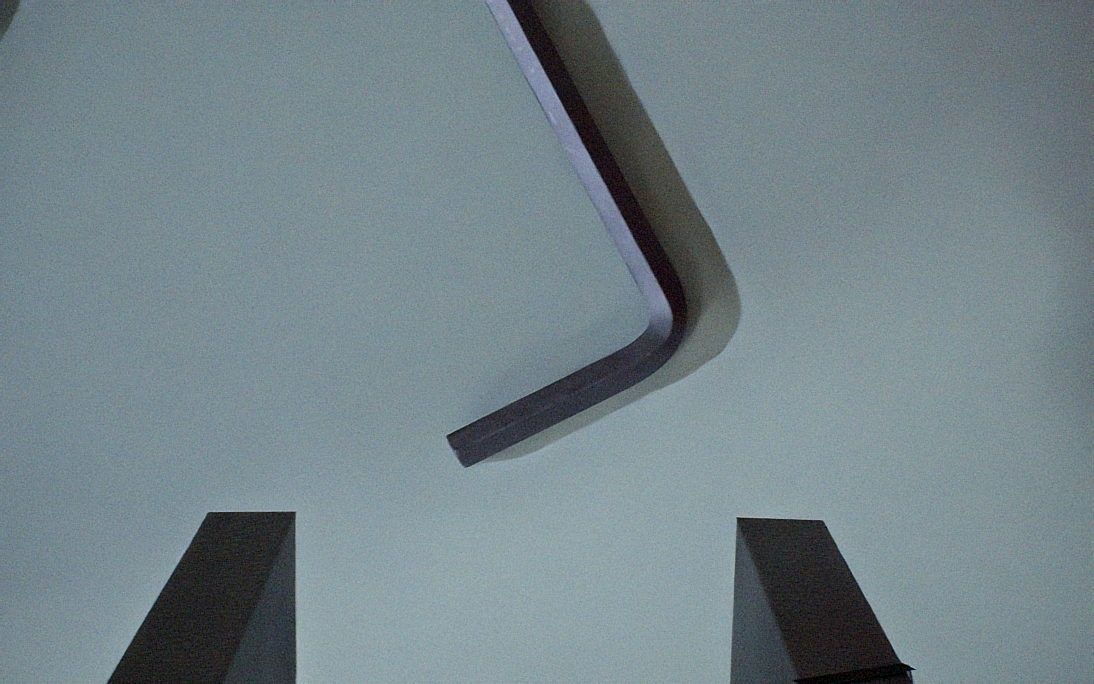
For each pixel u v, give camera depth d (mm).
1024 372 194
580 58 196
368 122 198
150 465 200
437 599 199
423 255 198
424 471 198
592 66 196
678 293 192
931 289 195
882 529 196
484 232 197
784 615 87
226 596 88
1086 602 194
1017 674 195
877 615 196
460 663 199
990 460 195
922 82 194
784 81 195
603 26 196
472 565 198
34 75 200
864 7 194
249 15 198
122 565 201
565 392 193
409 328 198
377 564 199
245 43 198
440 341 198
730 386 196
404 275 198
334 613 199
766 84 195
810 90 195
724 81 195
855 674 79
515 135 197
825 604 88
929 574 195
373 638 199
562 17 196
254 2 198
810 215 195
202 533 98
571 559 198
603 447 197
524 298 197
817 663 81
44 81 200
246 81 198
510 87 197
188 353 200
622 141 196
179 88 199
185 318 199
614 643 198
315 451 199
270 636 92
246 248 199
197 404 200
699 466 197
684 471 197
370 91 198
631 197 192
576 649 198
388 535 199
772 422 196
